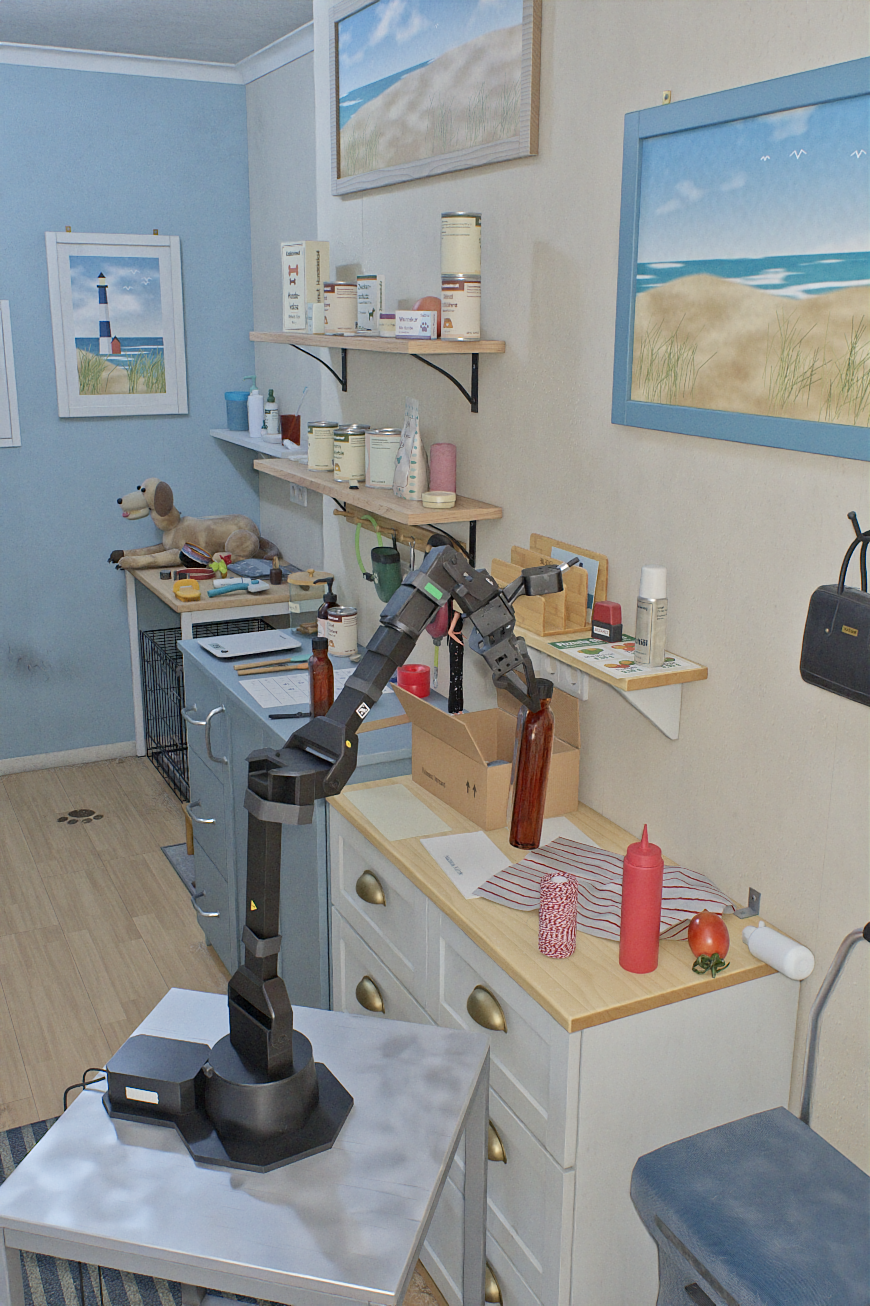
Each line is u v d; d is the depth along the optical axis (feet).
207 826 10.140
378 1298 3.990
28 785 14.564
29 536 14.354
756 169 5.281
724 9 5.403
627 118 5.999
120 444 14.560
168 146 13.977
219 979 10.384
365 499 7.999
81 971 10.493
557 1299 5.454
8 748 14.857
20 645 14.618
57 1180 4.474
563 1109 5.199
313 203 12.742
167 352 14.501
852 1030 5.418
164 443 14.789
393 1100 4.941
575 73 6.472
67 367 14.042
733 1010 5.468
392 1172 4.529
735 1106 5.634
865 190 4.756
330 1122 4.758
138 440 14.643
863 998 5.333
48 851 12.802
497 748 7.799
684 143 5.686
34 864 12.501
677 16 5.689
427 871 6.330
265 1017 4.688
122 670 15.251
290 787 4.458
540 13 6.665
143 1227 4.249
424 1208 4.348
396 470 8.033
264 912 4.568
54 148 13.457
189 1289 6.105
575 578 6.677
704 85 5.577
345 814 7.147
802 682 5.450
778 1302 4.328
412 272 8.484
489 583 4.840
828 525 5.196
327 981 7.938
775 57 5.160
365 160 8.871
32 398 13.993
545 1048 5.338
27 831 13.287
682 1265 4.805
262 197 14.117
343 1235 4.219
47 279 13.754
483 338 7.690
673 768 6.399
